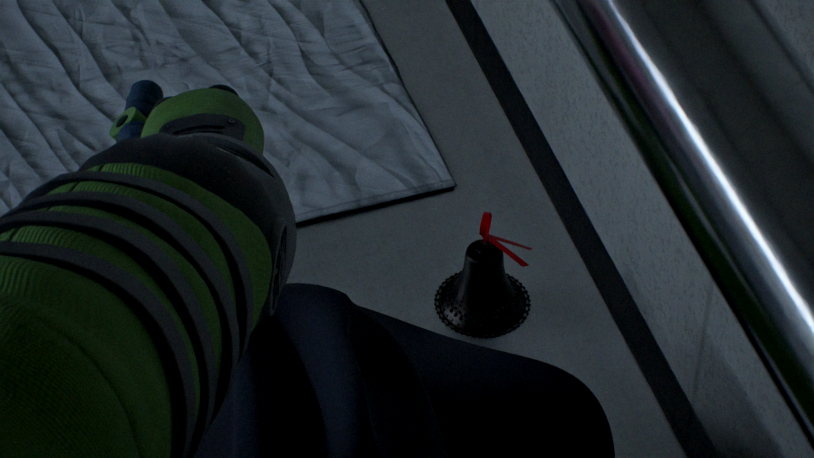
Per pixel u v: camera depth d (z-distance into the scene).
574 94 1.339
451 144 1.400
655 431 1.218
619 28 0.306
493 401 1.181
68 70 1.450
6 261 0.458
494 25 1.485
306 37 1.476
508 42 1.460
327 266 1.317
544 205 1.357
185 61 1.456
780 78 0.289
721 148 0.283
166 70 1.449
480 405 1.182
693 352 1.224
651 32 0.301
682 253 1.206
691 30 0.297
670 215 1.212
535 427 1.150
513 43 1.448
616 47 0.306
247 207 0.648
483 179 1.375
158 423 0.447
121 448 0.406
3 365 0.394
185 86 1.437
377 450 1.009
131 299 0.471
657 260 1.252
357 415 1.008
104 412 0.404
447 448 1.159
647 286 1.280
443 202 1.359
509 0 1.435
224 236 0.578
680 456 1.205
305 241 1.333
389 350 1.101
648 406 1.232
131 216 0.539
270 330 1.070
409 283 1.306
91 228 0.504
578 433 1.125
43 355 0.400
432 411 1.094
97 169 0.602
